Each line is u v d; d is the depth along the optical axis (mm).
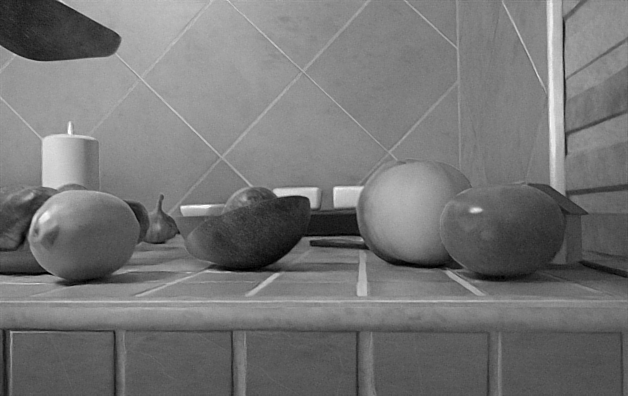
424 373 218
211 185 978
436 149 940
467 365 216
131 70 994
